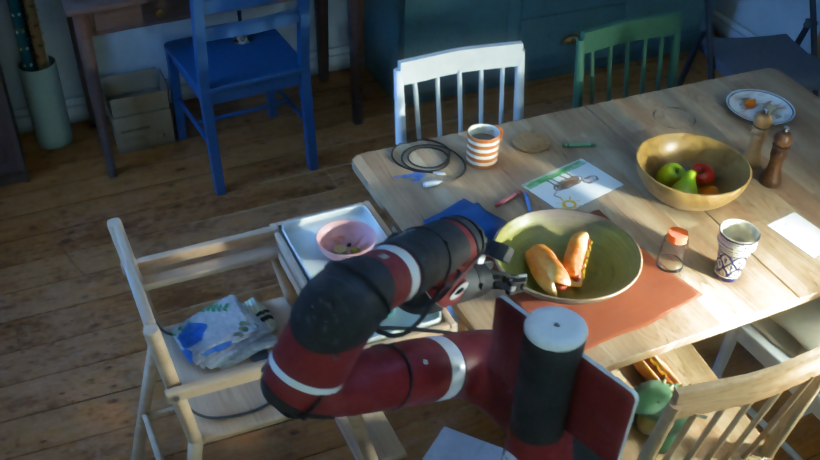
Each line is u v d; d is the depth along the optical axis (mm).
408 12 3731
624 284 1992
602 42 2827
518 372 1281
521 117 2835
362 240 2139
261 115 3977
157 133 3742
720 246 2033
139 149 3754
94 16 3175
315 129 3899
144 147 3758
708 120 2629
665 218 2265
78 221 3386
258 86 3369
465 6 3831
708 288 2067
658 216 2271
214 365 2075
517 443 1346
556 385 1243
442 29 3858
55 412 2676
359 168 2403
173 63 3562
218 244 2126
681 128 2591
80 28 3166
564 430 1351
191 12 3045
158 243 3298
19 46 3455
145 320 1712
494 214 2263
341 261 1188
